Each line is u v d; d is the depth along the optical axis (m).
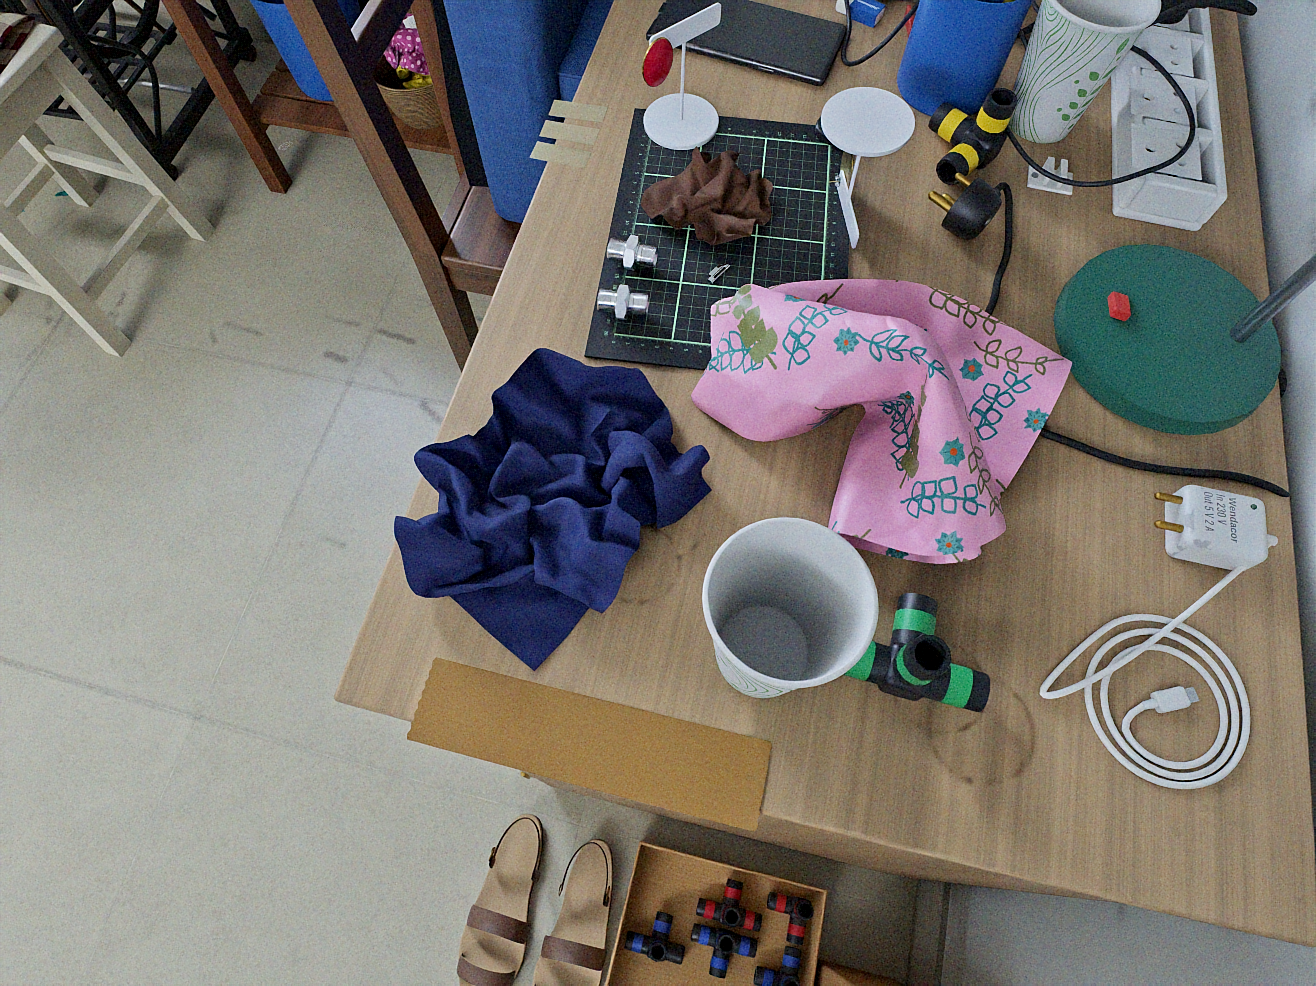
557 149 0.627
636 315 0.550
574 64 0.806
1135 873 0.415
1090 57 0.547
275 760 1.157
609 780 0.436
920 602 0.449
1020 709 0.450
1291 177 0.603
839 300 0.520
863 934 1.060
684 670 0.461
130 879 1.092
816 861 1.098
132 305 1.493
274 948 1.057
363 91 0.769
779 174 0.611
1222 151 0.574
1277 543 0.489
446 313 1.078
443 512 0.467
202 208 1.589
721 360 0.517
